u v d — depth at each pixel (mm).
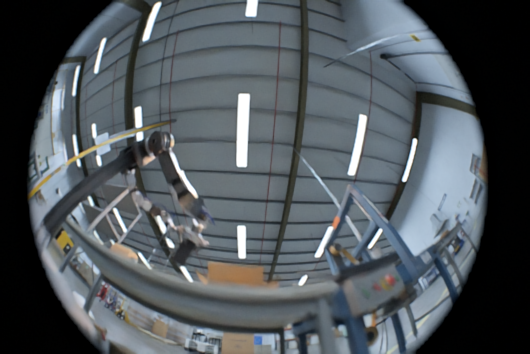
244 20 3708
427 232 4181
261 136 6499
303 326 511
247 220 8636
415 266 316
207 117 6076
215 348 2269
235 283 611
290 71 5119
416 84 3443
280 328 662
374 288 299
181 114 5942
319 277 686
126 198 1478
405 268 372
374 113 5631
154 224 8649
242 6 3319
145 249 10983
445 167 3089
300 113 5362
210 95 5621
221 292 341
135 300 615
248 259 10461
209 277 612
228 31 4123
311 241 9567
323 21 3544
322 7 2988
